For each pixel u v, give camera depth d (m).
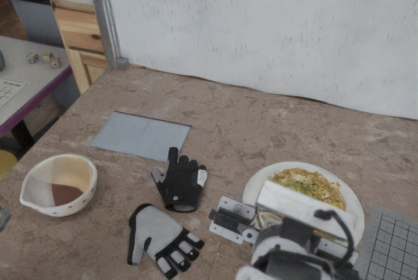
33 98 1.359
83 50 1.304
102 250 0.627
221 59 0.943
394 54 0.787
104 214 0.681
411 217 0.684
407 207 0.701
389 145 0.826
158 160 0.779
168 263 0.589
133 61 1.057
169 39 0.951
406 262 0.615
